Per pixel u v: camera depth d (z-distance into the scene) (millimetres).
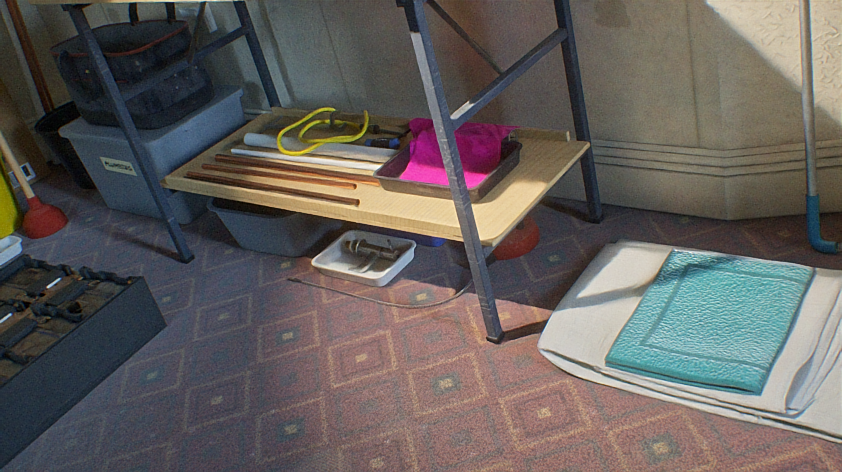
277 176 2270
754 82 1910
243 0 2546
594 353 1740
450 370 1851
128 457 1846
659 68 1991
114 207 2940
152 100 2569
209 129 2720
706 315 1768
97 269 2610
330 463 1696
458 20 2245
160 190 2406
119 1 1920
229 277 2393
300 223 2332
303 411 1845
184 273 2469
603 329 1801
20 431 1938
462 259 2207
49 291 2267
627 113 2106
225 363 2056
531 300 1996
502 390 1762
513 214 1861
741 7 1829
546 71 2174
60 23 3349
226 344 2122
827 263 1871
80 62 2650
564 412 1671
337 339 2037
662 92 2020
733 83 1920
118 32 2878
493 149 2077
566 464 1560
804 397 1523
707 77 1935
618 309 1857
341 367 1944
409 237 2315
